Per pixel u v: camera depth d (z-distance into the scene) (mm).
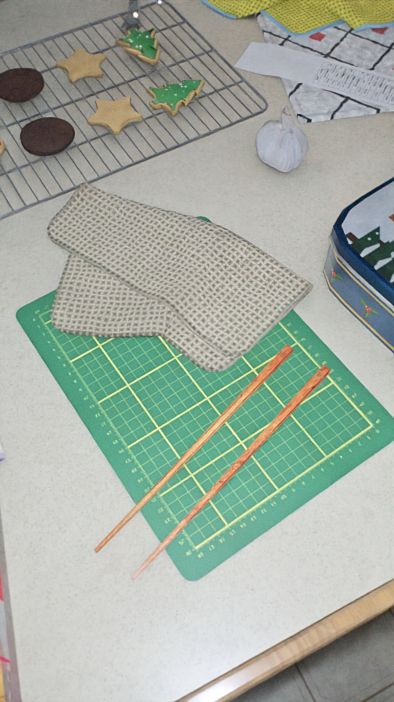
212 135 724
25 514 498
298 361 564
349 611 459
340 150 709
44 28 834
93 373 560
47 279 619
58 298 599
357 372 562
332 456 518
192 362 565
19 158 707
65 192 658
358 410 539
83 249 630
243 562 478
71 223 649
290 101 752
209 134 703
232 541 483
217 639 450
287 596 465
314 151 708
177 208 666
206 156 706
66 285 607
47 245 641
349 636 1288
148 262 617
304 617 457
